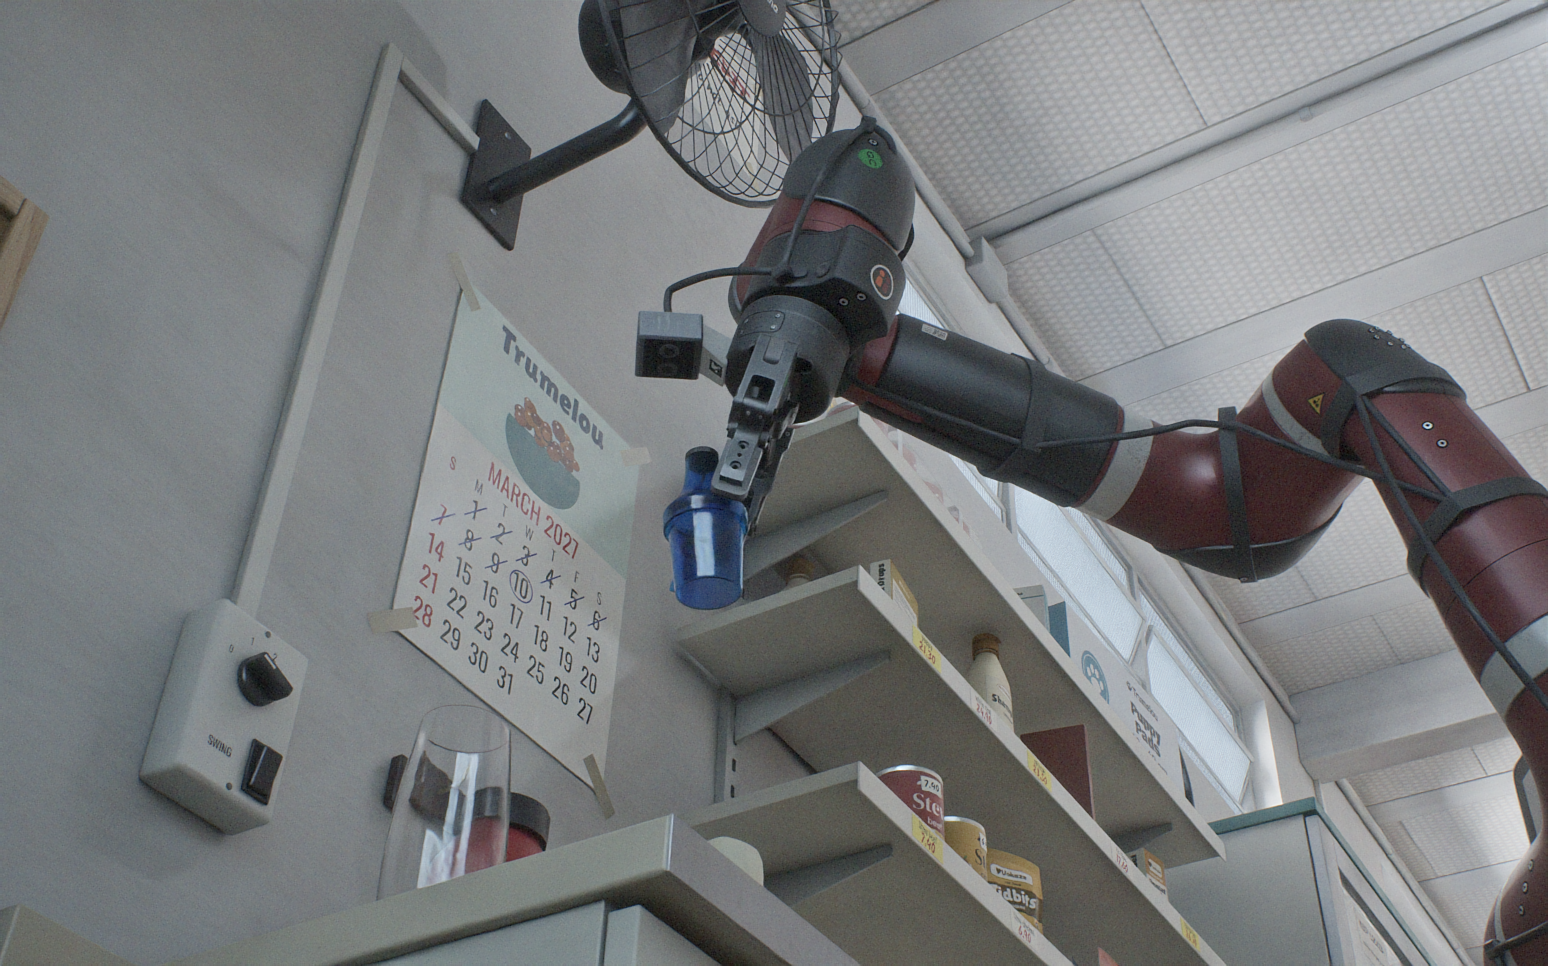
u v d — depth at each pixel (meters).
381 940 0.885
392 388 1.617
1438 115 3.065
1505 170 3.148
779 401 1.125
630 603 1.853
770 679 1.922
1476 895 5.099
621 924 0.819
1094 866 2.200
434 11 1.897
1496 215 3.226
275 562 1.409
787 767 2.033
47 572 1.211
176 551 1.321
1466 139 3.101
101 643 1.232
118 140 1.410
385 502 1.554
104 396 1.309
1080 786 2.233
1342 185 3.187
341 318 1.585
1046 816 2.115
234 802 1.236
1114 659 2.543
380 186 1.704
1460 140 3.103
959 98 3.076
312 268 1.572
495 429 1.735
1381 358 1.284
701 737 1.890
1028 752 2.034
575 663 1.723
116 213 1.381
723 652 1.888
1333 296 3.384
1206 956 2.361
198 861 1.244
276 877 1.302
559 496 1.795
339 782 1.391
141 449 1.324
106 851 1.179
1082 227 3.279
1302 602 4.104
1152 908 2.276
